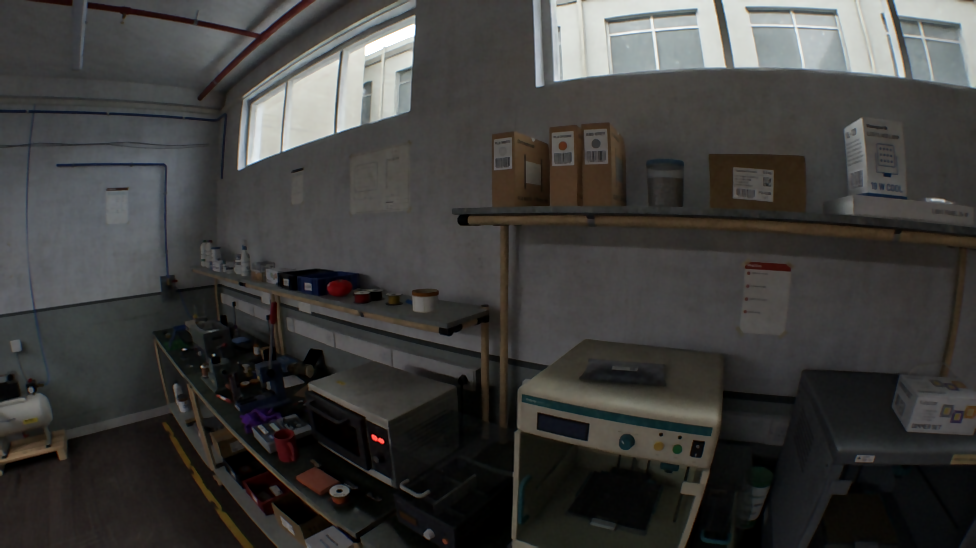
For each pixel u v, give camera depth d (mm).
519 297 1396
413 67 1570
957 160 539
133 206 2283
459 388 1585
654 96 1072
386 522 924
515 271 1395
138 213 2331
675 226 828
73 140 1713
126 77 1911
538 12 1279
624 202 1068
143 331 2400
